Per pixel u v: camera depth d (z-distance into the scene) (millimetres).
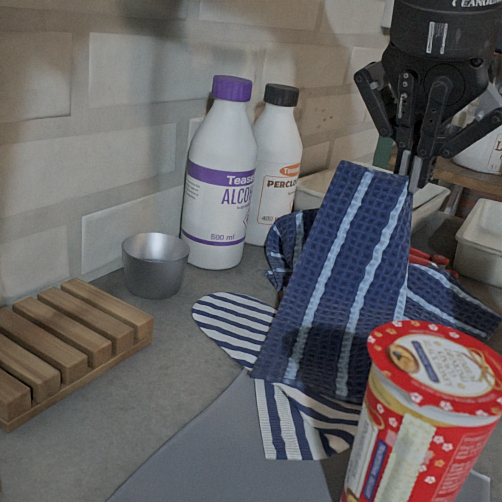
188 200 521
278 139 561
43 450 309
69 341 369
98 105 424
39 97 375
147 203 518
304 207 695
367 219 480
